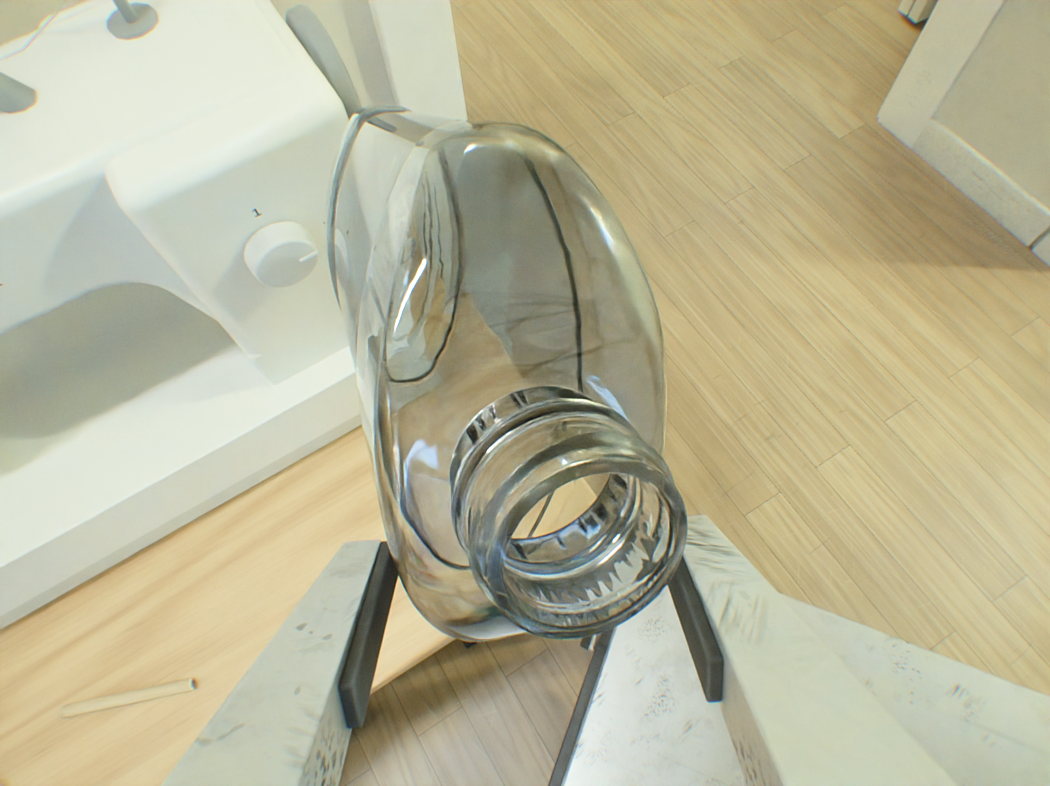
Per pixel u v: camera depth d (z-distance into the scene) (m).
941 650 1.129
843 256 1.458
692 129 1.625
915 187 1.526
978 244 1.456
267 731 0.078
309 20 0.348
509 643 1.163
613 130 1.635
